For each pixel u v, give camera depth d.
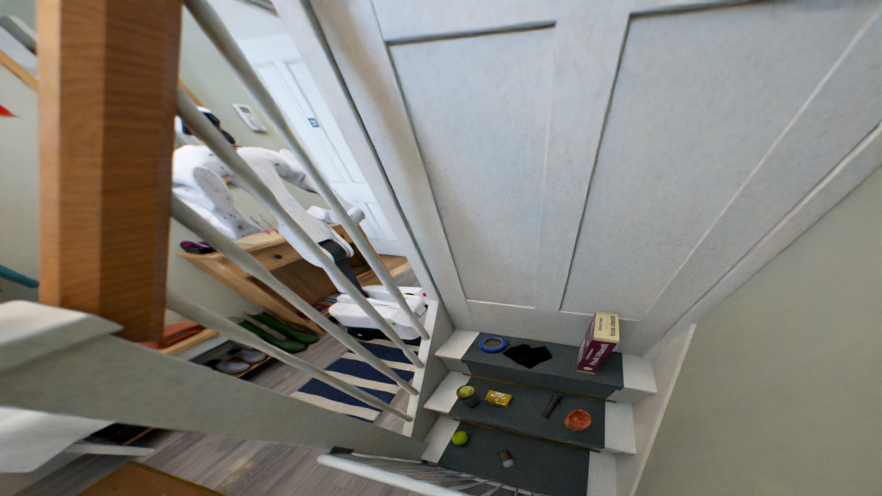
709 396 0.491
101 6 0.183
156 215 0.230
